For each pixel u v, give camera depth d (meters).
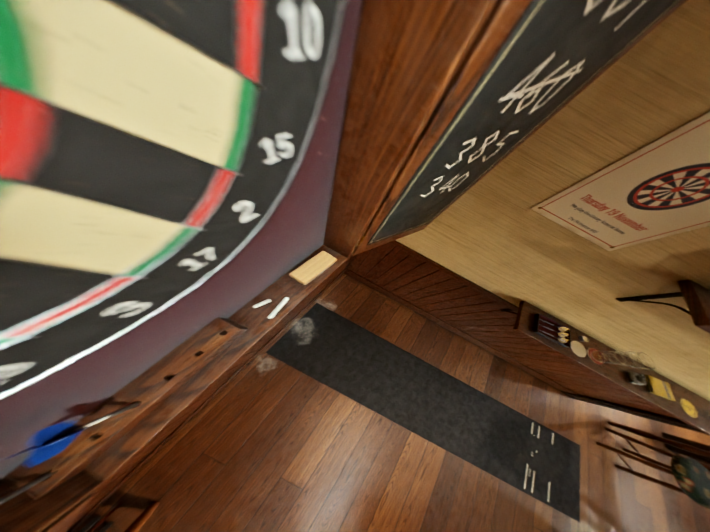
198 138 0.086
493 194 0.585
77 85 0.054
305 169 0.217
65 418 0.215
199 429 1.112
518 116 0.248
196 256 0.139
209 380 0.320
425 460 1.318
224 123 0.090
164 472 1.007
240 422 1.170
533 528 1.296
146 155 0.077
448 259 0.950
